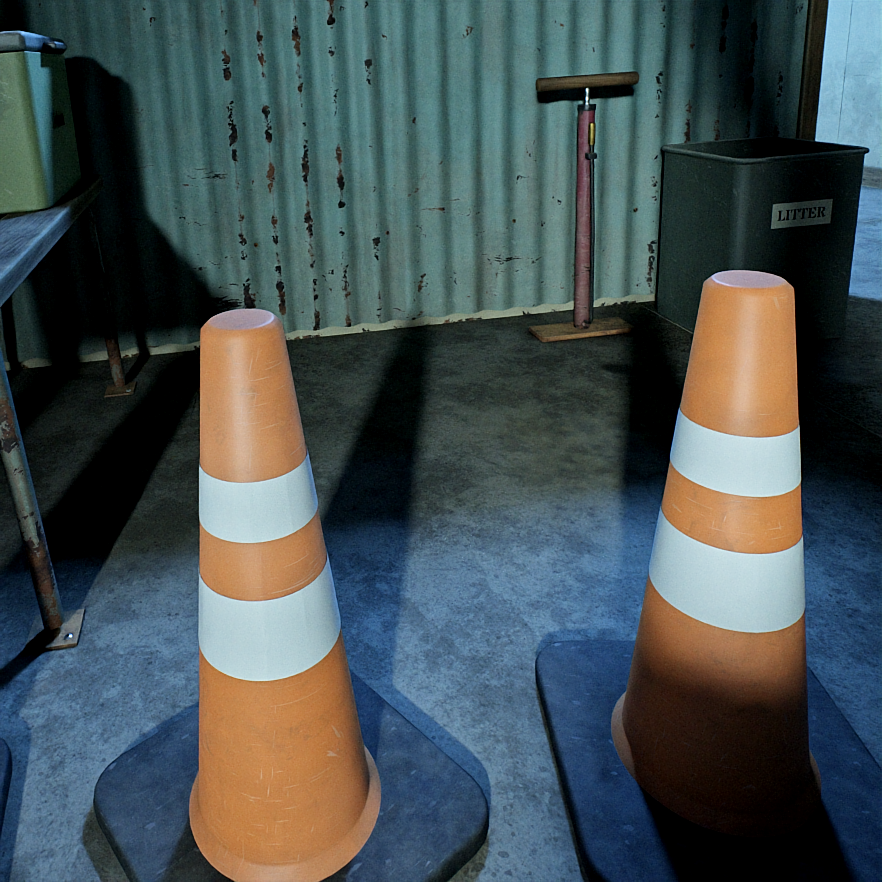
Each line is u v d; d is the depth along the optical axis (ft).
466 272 6.050
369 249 5.903
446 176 5.859
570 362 5.267
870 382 4.683
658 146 6.000
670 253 5.827
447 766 2.270
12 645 2.973
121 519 3.764
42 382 5.524
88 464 4.317
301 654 1.915
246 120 5.572
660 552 2.109
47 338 5.715
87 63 5.305
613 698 2.467
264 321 1.830
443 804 2.156
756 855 1.969
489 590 3.102
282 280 5.854
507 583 3.136
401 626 2.938
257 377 1.792
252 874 1.983
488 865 2.058
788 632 1.969
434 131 5.733
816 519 3.414
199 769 2.133
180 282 5.749
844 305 5.310
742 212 5.042
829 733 2.295
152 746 2.402
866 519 3.391
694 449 1.970
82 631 3.023
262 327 1.803
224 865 2.016
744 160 4.942
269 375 1.807
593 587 3.080
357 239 5.906
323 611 1.961
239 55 5.452
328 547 3.443
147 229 5.647
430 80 5.645
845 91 10.560
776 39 5.936
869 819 2.039
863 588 2.978
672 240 5.784
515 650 2.785
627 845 2.014
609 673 2.565
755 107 6.073
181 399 5.087
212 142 5.574
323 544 1.997
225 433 1.816
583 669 2.588
